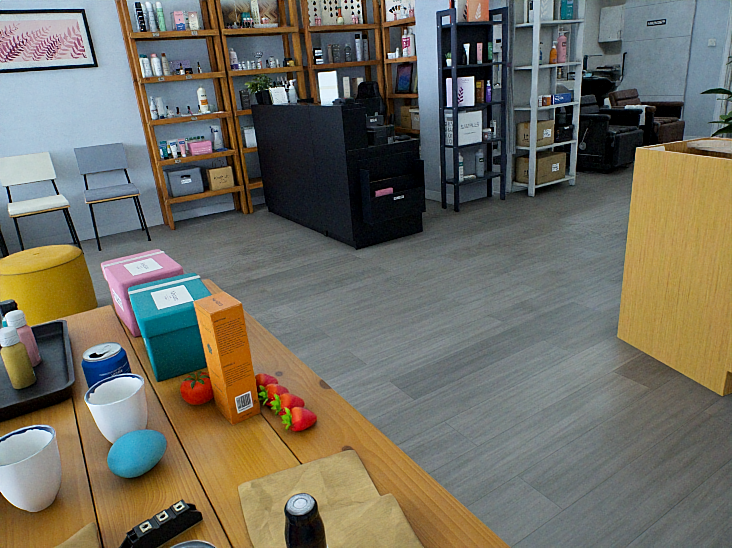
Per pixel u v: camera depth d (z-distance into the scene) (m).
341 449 0.738
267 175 5.105
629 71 7.559
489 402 2.090
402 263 3.656
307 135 4.177
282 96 4.669
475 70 4.766
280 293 3.324
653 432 1.852
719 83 6.683
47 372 1.005
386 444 0.740
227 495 0.673
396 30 5.946
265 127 4.847
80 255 3.085
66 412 0.880
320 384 0.897
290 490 0.669
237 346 0.781
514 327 2.656
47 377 0.987
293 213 4.807
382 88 5.816
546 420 1.959
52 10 4.355
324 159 4.040
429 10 4.685
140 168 5.047
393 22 5.382
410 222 4.229
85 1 4.478
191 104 5.144
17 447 0.687
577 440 1.845
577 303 2.853
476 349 2.483
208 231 4.867
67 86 4.566
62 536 0.632
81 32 4.509
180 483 0.701
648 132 6.001
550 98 4.948
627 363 2.270
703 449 1.755
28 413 0.886
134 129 4.933
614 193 4.971
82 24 4.499
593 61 11.394
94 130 4.760
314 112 3.983
